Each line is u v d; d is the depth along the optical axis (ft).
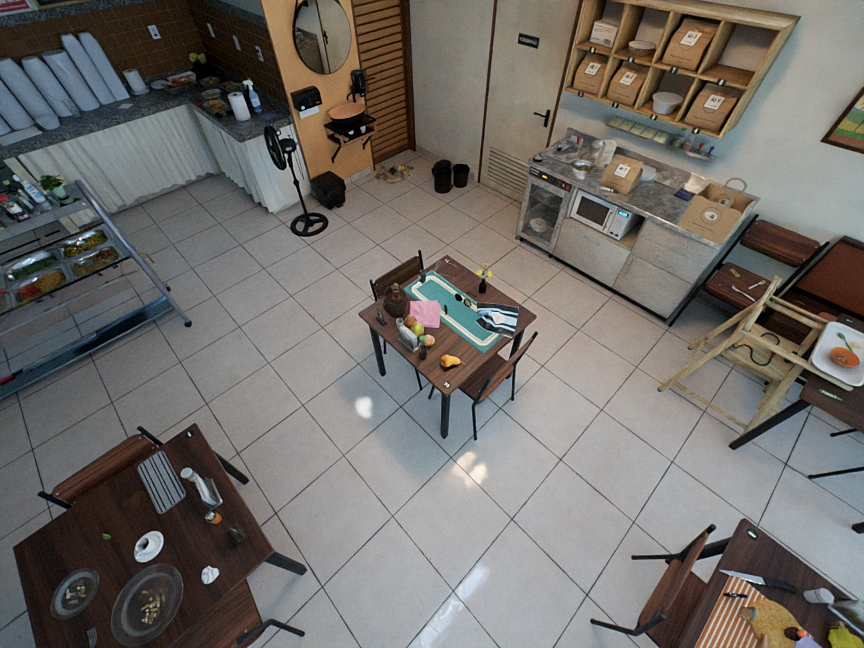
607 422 8.892
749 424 8.154
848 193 7.833
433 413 9.123
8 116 11.981
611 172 9.511
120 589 5.009
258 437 8.833
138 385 9.774
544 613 6.696
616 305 11.150
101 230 9.535
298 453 8.578
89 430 9.026
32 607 4.907
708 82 8.082
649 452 8.433
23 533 7.664
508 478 8.145
